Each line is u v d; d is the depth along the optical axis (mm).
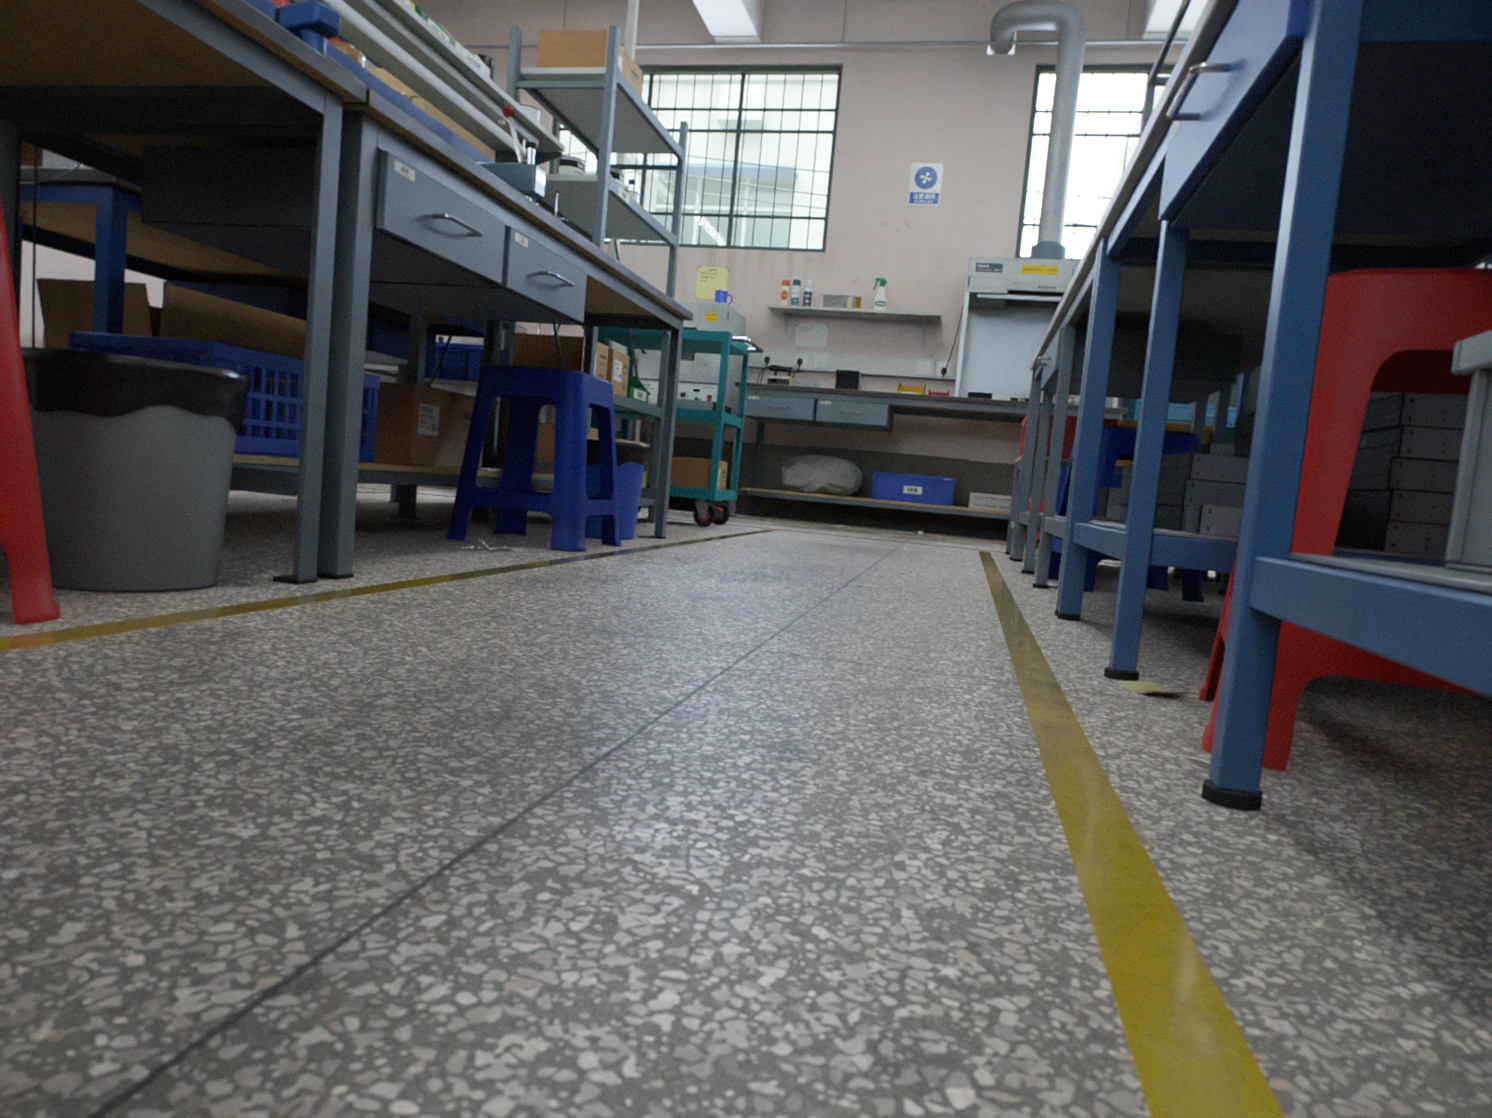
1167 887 568
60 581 1232
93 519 1220
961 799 700
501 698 874
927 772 761
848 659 1239
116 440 1212
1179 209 1187
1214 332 2694
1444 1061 404
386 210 1550
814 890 518
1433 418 1259
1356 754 960
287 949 410
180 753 646
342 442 1528
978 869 569
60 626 1009
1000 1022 403
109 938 406
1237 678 735
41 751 626
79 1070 321
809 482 6002
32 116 1558
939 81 6063
